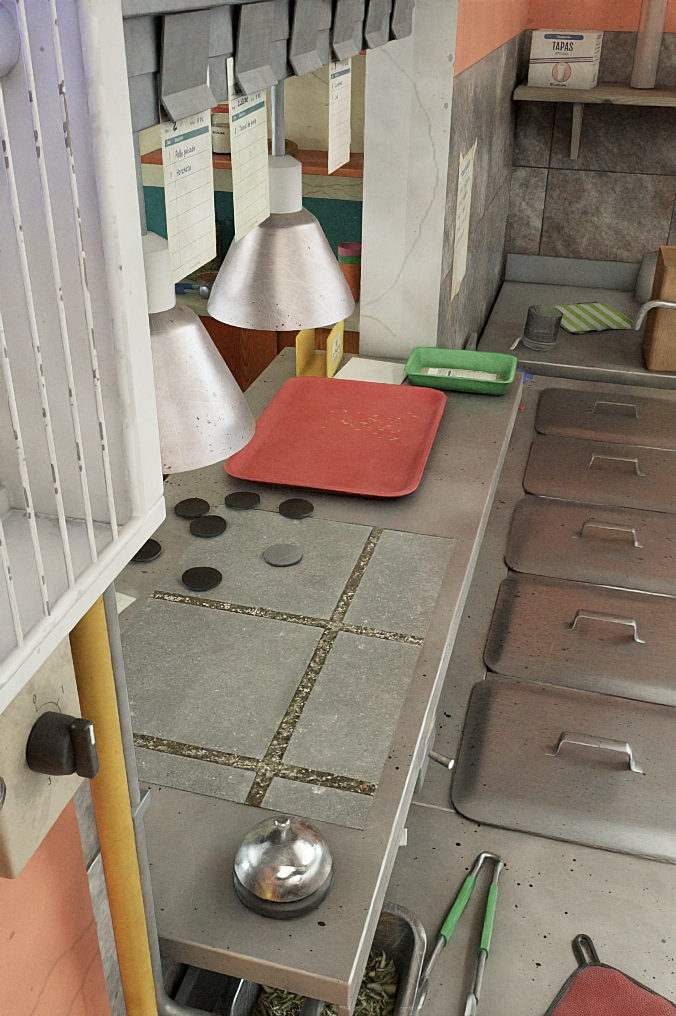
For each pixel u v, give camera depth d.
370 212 1.765
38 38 0.298
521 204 2.846
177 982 0.879
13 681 0.308
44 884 0.600
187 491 1.415
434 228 1.748
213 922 0.790
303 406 1.672
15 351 0.355
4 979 0.568
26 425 0.370
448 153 1.680
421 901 1.047
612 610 1.492
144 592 1.193
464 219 1.980
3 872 0.481
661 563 1.608
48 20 0.294
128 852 0.619
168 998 0.787
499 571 1.603
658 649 1.410
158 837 0.865
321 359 1.861
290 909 0.788
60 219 0.325
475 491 1.421
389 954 0.934
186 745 0.964
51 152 0.314
